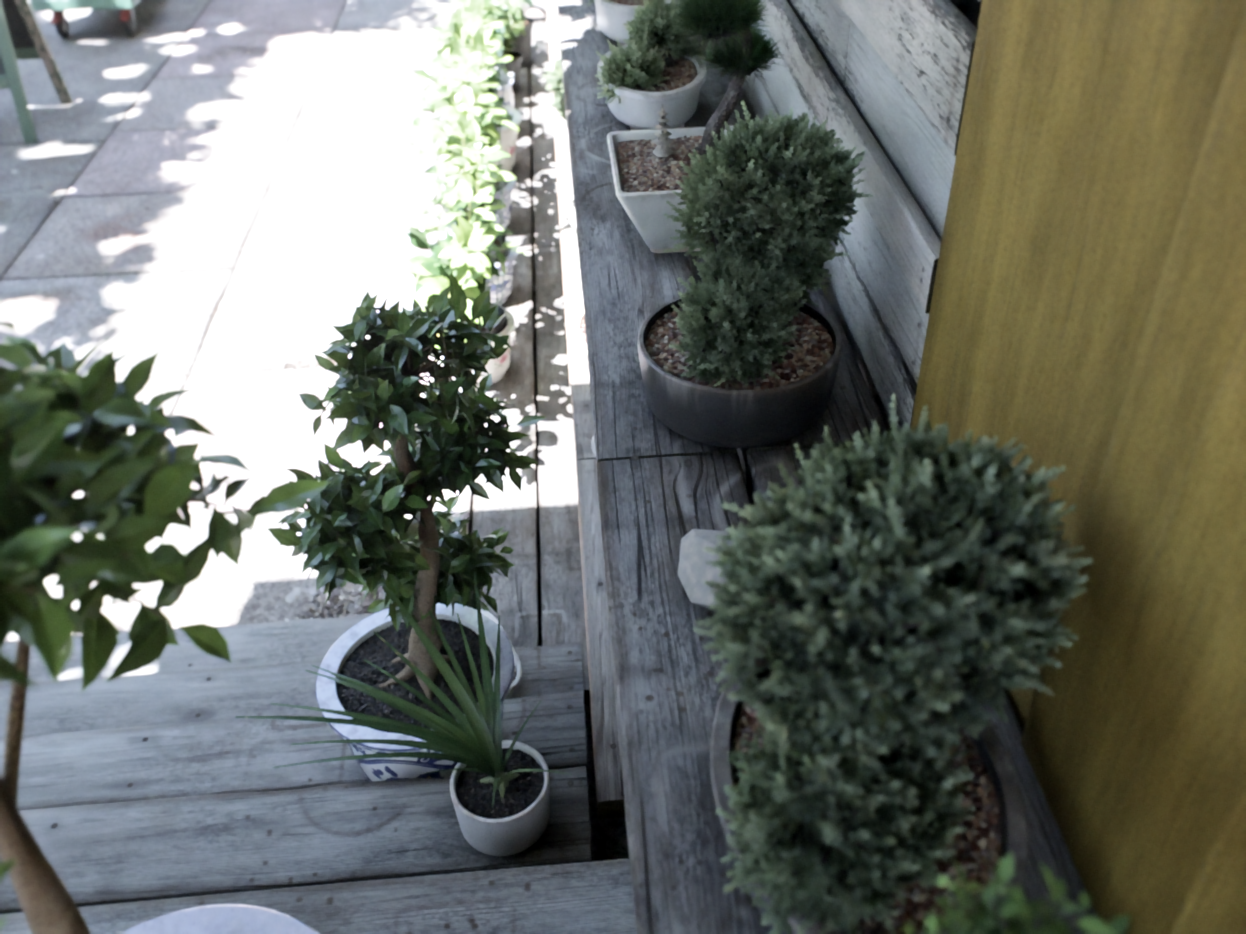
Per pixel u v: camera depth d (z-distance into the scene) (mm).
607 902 1111
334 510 1245
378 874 1320
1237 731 542
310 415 3138
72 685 1954
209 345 3444
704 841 753
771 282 1040
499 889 1124
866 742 590
